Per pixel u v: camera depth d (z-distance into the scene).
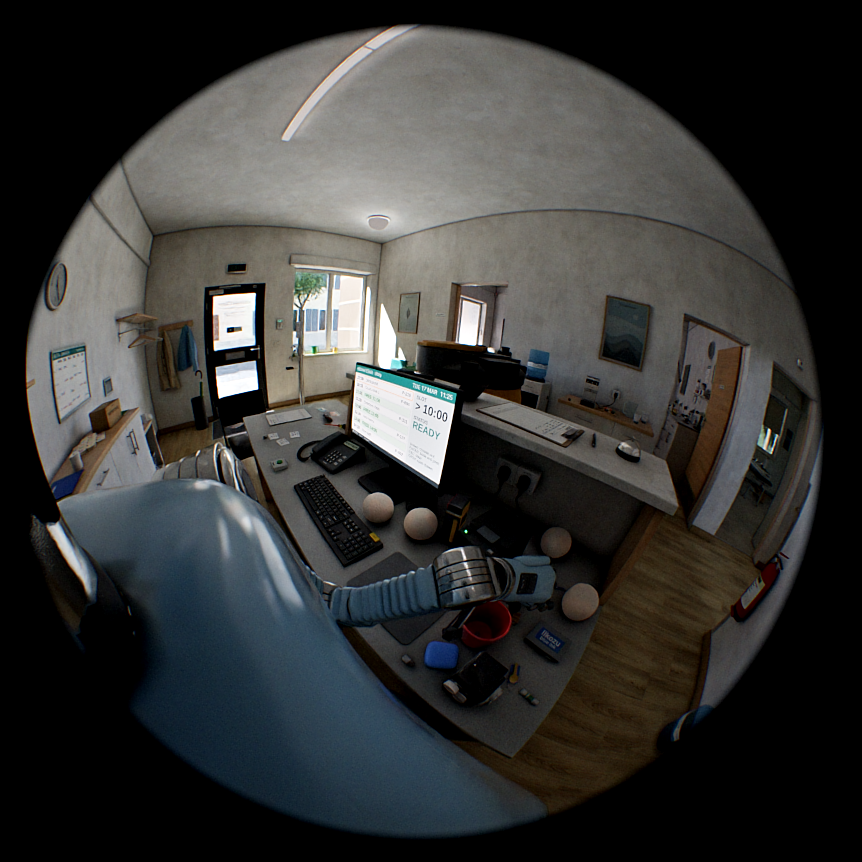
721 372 1.375
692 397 2.717
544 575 0.321
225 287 2.555
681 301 1.214
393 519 0.811
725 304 0.784
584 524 0.685
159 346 2.023
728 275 0.604
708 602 0.642
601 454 0.559
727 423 1.181
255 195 1.561
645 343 1.659
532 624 0.458
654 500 0.382
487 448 0.932
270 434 1.298
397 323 4.228
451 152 1.213
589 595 0.427
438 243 3.143
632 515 0.554
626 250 1.463
